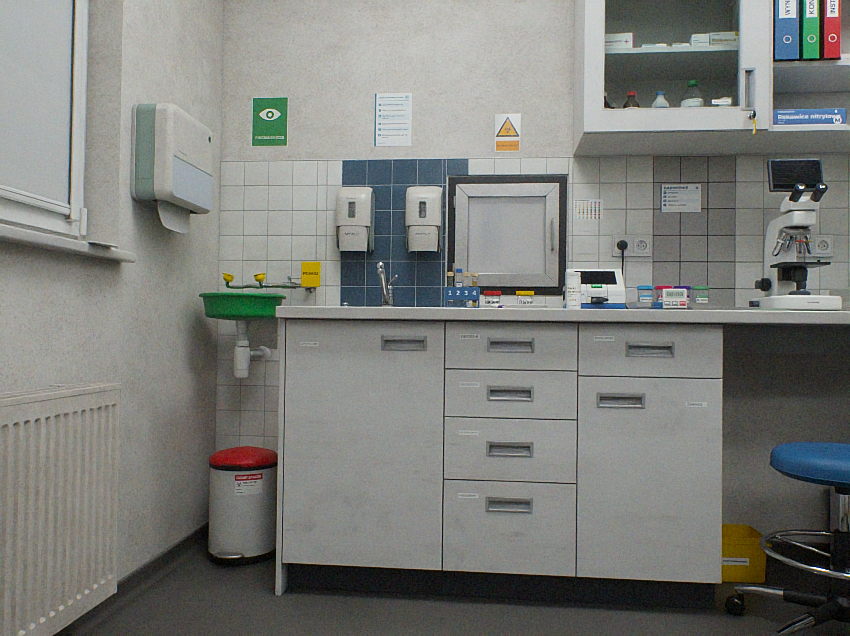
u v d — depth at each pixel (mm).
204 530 2673
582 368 2073
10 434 1412
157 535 2307
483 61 2704
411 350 2124
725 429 2586
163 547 2350
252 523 2436
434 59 2723
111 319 2018
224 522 2427
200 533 2637
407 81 2732
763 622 1999
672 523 2038
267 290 2764
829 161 2560
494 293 2472
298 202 2758
